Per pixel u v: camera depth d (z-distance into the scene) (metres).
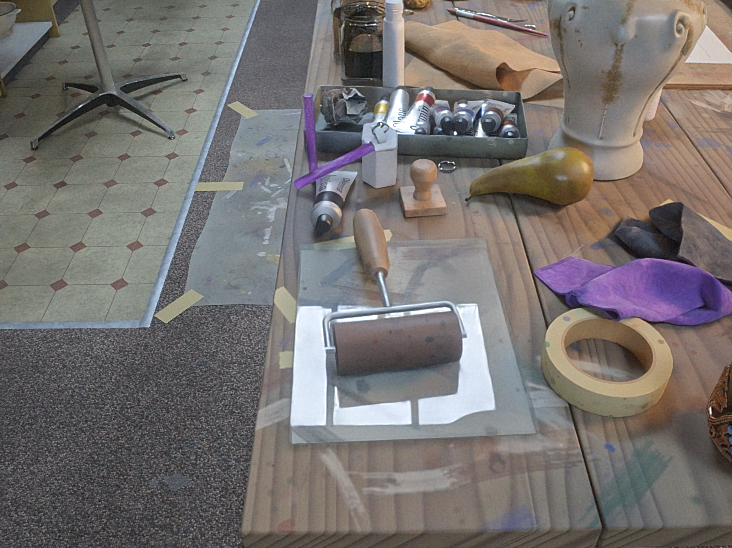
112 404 1.510
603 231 0.717
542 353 0.572
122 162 2.296
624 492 0.483
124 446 1.425
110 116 2.553
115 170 2.258
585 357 0.583
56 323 1.706
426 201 0.743
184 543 1.258
